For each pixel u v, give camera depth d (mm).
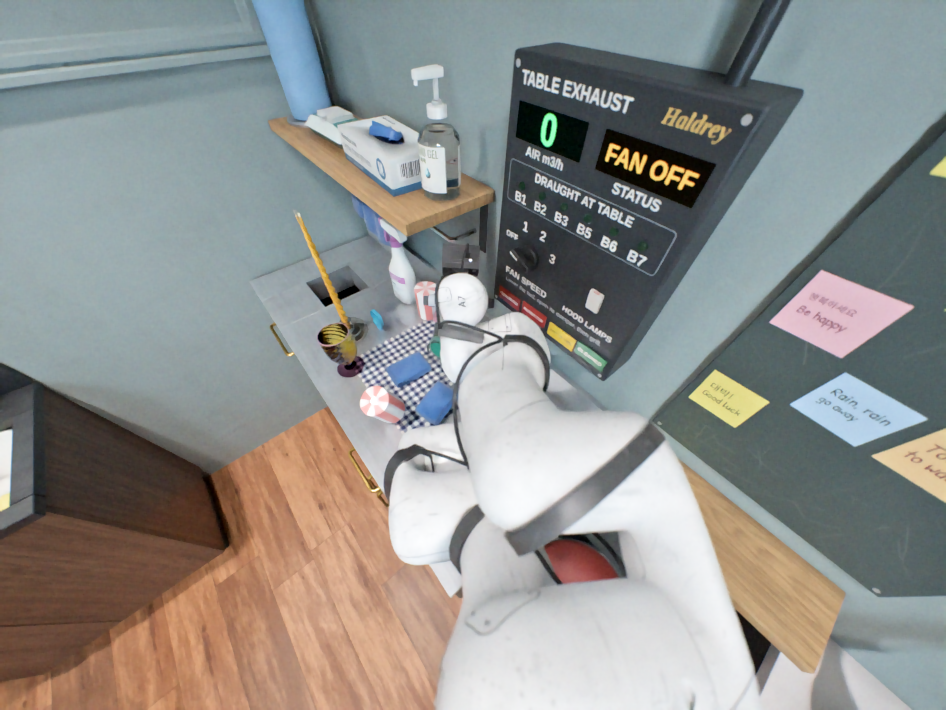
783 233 349
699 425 545
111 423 1142
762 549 539
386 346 948
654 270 396
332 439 1726
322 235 1221
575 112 373
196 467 1499
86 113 713
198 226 965
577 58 356
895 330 313
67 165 741
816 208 320
